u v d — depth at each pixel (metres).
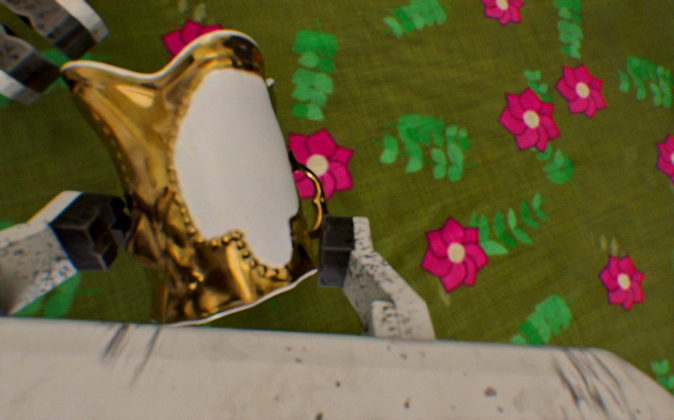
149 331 0.055
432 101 0.258
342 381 0.052
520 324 0.240
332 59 0.243
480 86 0.273
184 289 0.088
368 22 0.257
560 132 0.285
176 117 0.084
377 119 0.243
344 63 0.245
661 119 0.320
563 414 0.053
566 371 0.059
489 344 0.063
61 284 0.177
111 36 0.207
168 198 0.085
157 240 0.087
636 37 0.334
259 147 0.094
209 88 0.084
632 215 0.287
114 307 0.181
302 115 0.229
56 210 0.085
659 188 0.301
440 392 0.053
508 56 0.286
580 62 0.307
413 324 0.071
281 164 0.102
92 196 0.092
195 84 0.083
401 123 0.247
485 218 0.250
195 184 0.085
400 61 0.258
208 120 0.085
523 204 0.261
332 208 0.222
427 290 0.228
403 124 0.248
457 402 0.052
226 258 0.088
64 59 0.198
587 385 0.057
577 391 0.056
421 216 0.237
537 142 0.276
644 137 0.309
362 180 0.231
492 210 0.253
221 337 0.056
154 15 0.217
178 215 0.086
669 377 0.264
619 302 0.266
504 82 0.280
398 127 0.246
